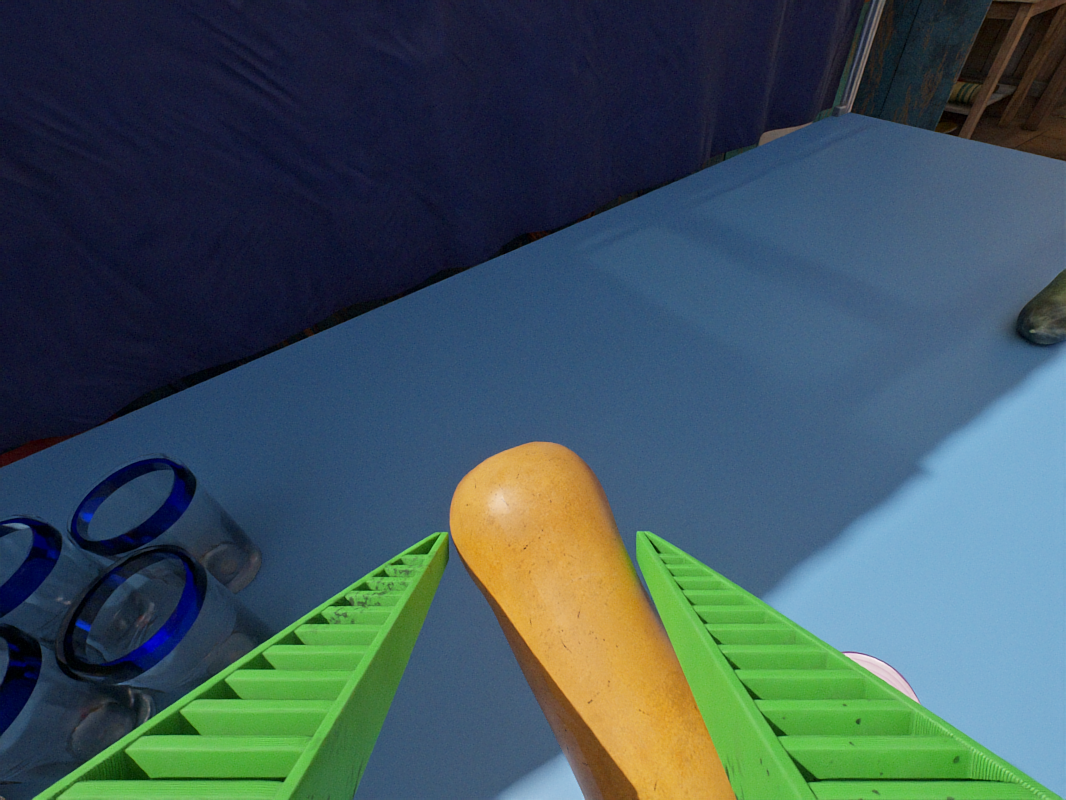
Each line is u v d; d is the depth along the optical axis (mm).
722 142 1013
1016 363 554
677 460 526
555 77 743
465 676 408
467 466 558
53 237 571
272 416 658
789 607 412
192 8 519
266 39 557
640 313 704
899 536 440
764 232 805
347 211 711
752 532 460
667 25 785
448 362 687
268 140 623
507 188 836
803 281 705
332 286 786
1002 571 409
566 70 744
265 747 73
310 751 72
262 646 100
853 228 779
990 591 400
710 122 959
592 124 825
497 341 704
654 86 841
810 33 951
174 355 719
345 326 780
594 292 754
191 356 731
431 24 618
